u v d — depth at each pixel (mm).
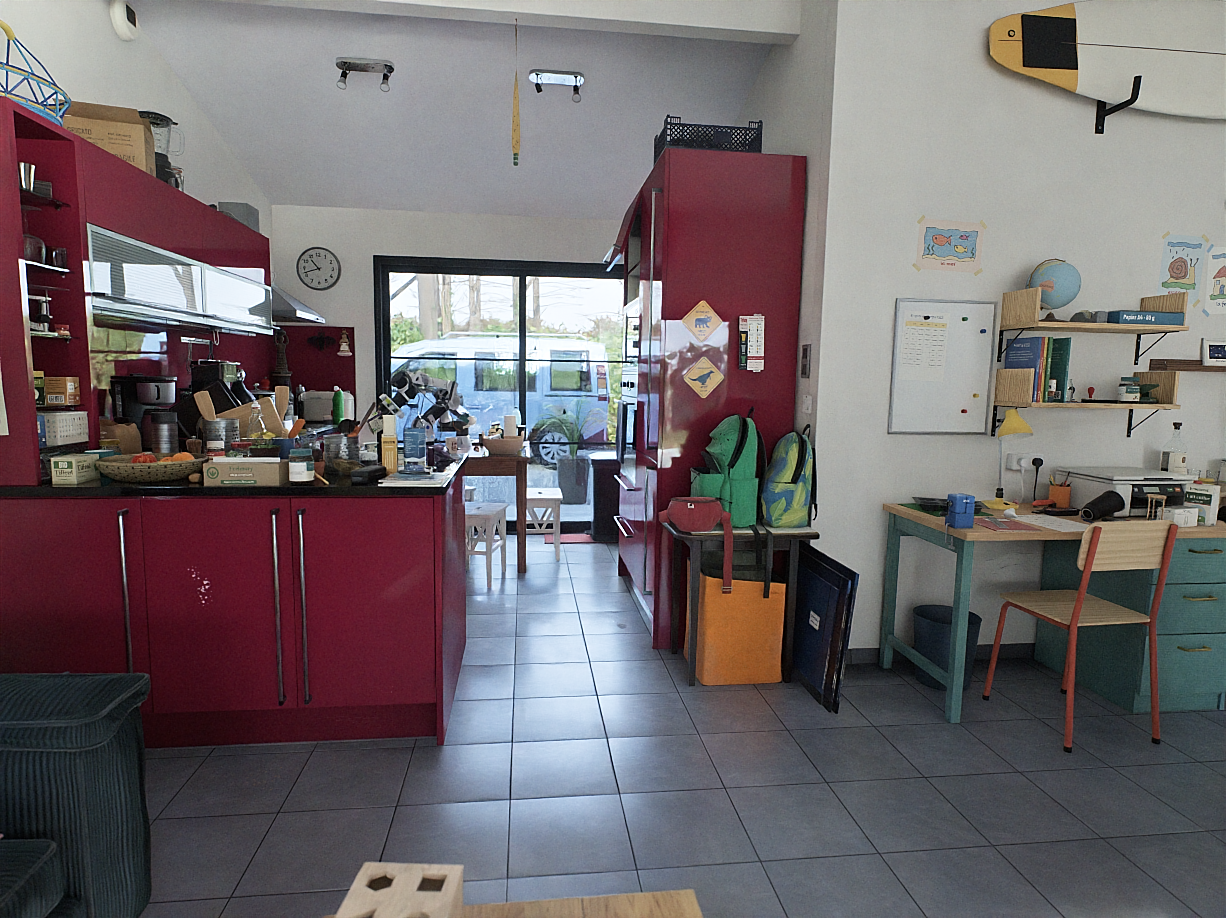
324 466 2434
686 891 1164
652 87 3878
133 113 2744
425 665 2359
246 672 2291
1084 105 2992
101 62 3075
